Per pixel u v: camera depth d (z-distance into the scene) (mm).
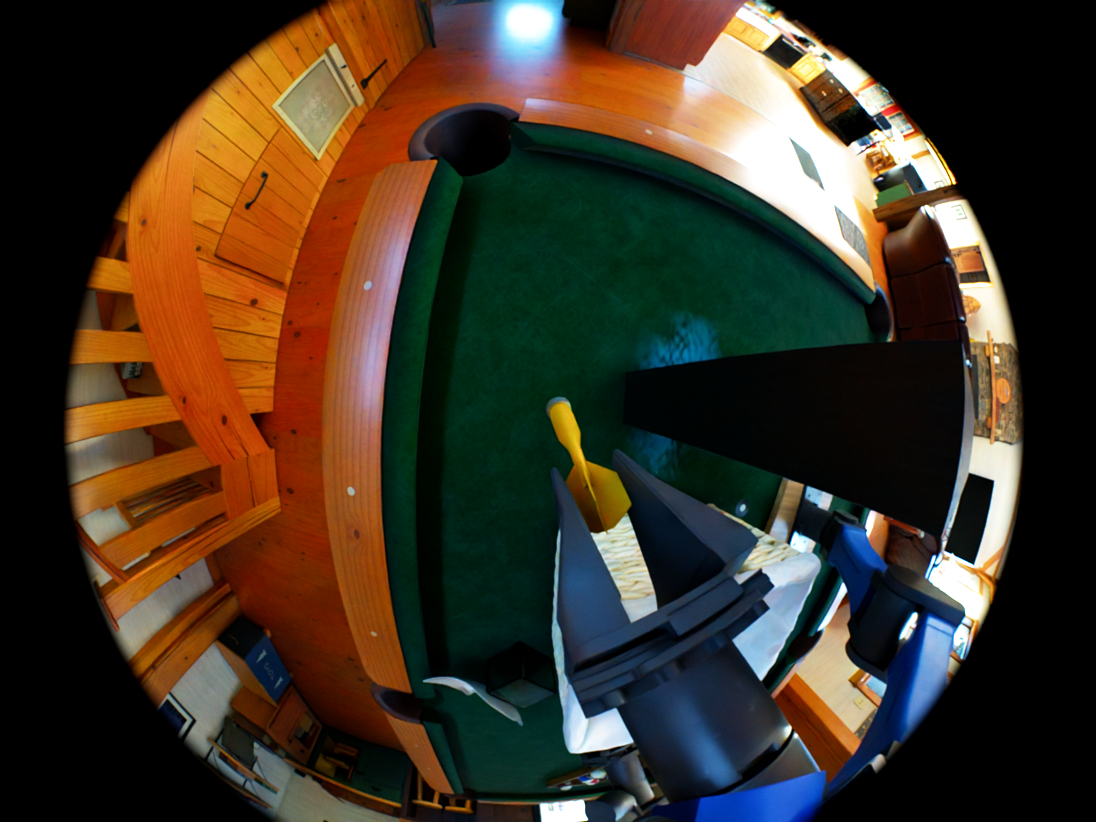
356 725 1309
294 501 1066
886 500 53
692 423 207
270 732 553
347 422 288
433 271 284
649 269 342
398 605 323
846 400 78
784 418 116
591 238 331
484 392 344
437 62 762
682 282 348
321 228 919
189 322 418
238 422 766
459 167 383
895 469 51
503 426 351
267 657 993
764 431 131
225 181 299
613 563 250
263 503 932
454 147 326
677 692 65
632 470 131
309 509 1078
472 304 330
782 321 369
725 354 366
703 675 66
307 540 1093
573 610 78
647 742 58
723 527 96
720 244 345
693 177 288
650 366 358
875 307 401
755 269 354
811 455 97
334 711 1273
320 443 1051
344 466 293
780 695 885
